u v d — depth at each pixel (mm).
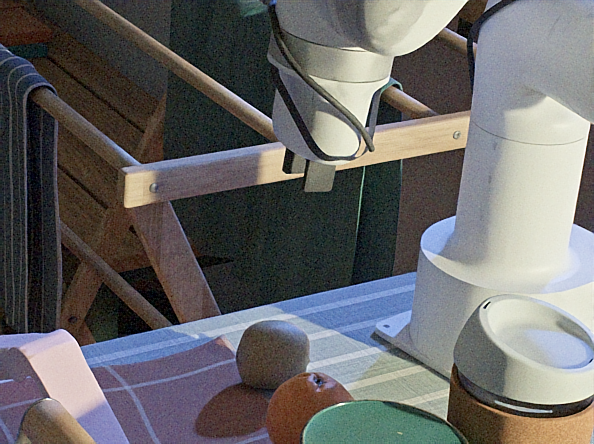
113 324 2328
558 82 1039
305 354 1115
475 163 1131
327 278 1662
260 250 1722
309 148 1029
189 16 1793
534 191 1117
